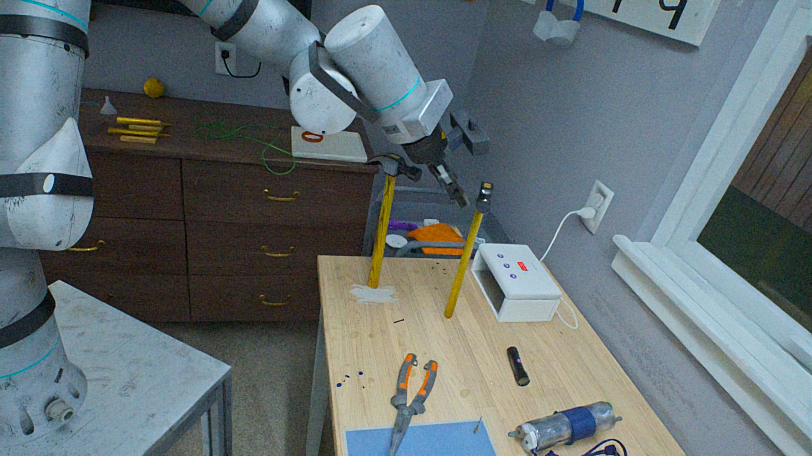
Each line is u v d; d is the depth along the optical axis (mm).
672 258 982
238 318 1756
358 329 976
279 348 1873
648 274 946
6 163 482
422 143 767
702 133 911
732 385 780
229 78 1740
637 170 1028
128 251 1508
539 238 1393
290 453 1511
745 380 759
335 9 1693
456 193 810
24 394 629
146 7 1503
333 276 1108
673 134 937
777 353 767
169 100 1684
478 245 1324
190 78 1710
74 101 536
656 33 990
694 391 864
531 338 1057
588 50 1208
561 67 1321
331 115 696
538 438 780
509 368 964
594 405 846
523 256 1178
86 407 712
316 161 1485
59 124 517
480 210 866
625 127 1068
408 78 694
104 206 1410
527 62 1503
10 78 480
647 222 1010
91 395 730
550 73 1373
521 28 1549
